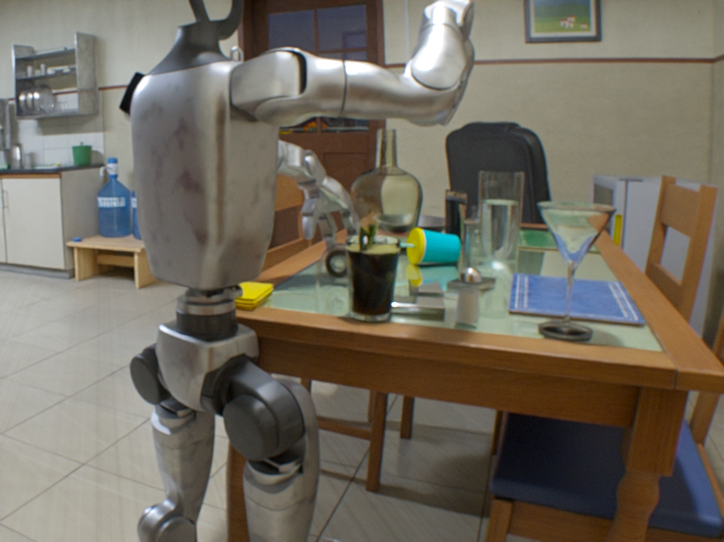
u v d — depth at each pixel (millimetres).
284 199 1983
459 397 845
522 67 3156
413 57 721
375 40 3808
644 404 673
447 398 857
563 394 755
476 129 2097
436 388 865
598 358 679
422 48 695
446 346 795
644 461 677
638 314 817
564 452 958
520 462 950
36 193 4746
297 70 685
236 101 712
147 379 960
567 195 3121
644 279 1036
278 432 758
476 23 3264
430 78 658
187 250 796
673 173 2751
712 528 692
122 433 2180
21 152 5278
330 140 4107
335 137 4082
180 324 858
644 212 2135
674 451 652
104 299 4105
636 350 689
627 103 2845
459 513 1529
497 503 909
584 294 951
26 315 3784
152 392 959
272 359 1022
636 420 681
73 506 1723
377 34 3619
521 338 781
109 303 3997
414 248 1290
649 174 2831
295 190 2056
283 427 759
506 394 803
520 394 791
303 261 1381
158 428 1012
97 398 2501
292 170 1092
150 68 4635
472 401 834
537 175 1853
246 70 711
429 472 1758
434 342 804
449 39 692
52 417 2332
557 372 709
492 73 3263
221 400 825
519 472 920
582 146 3030
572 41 2951
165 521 1013
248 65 712
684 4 2566
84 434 2183
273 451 765
